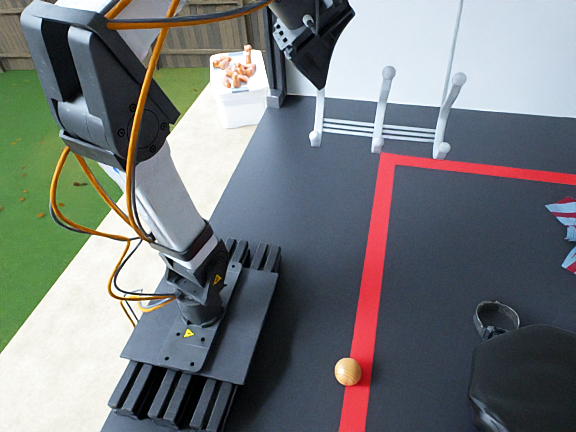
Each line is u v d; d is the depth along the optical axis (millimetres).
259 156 1033
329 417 610
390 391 631
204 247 561
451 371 647
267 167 1003
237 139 2609
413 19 1004
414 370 651
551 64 1002
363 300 740
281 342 694
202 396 599
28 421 1506
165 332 664
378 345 682
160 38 327
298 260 808
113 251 2033
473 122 1086
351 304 736
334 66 1134
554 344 568
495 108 1111
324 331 703
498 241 816
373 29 1042
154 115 389
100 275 1938
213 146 2571
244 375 610
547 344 570
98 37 317
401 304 731
